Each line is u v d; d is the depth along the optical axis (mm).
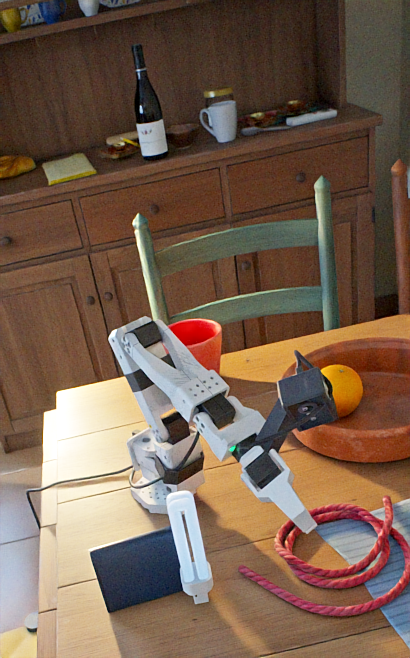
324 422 734
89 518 927
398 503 848
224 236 1358
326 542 816
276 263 2298
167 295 2301
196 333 1167
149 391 808
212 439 720
